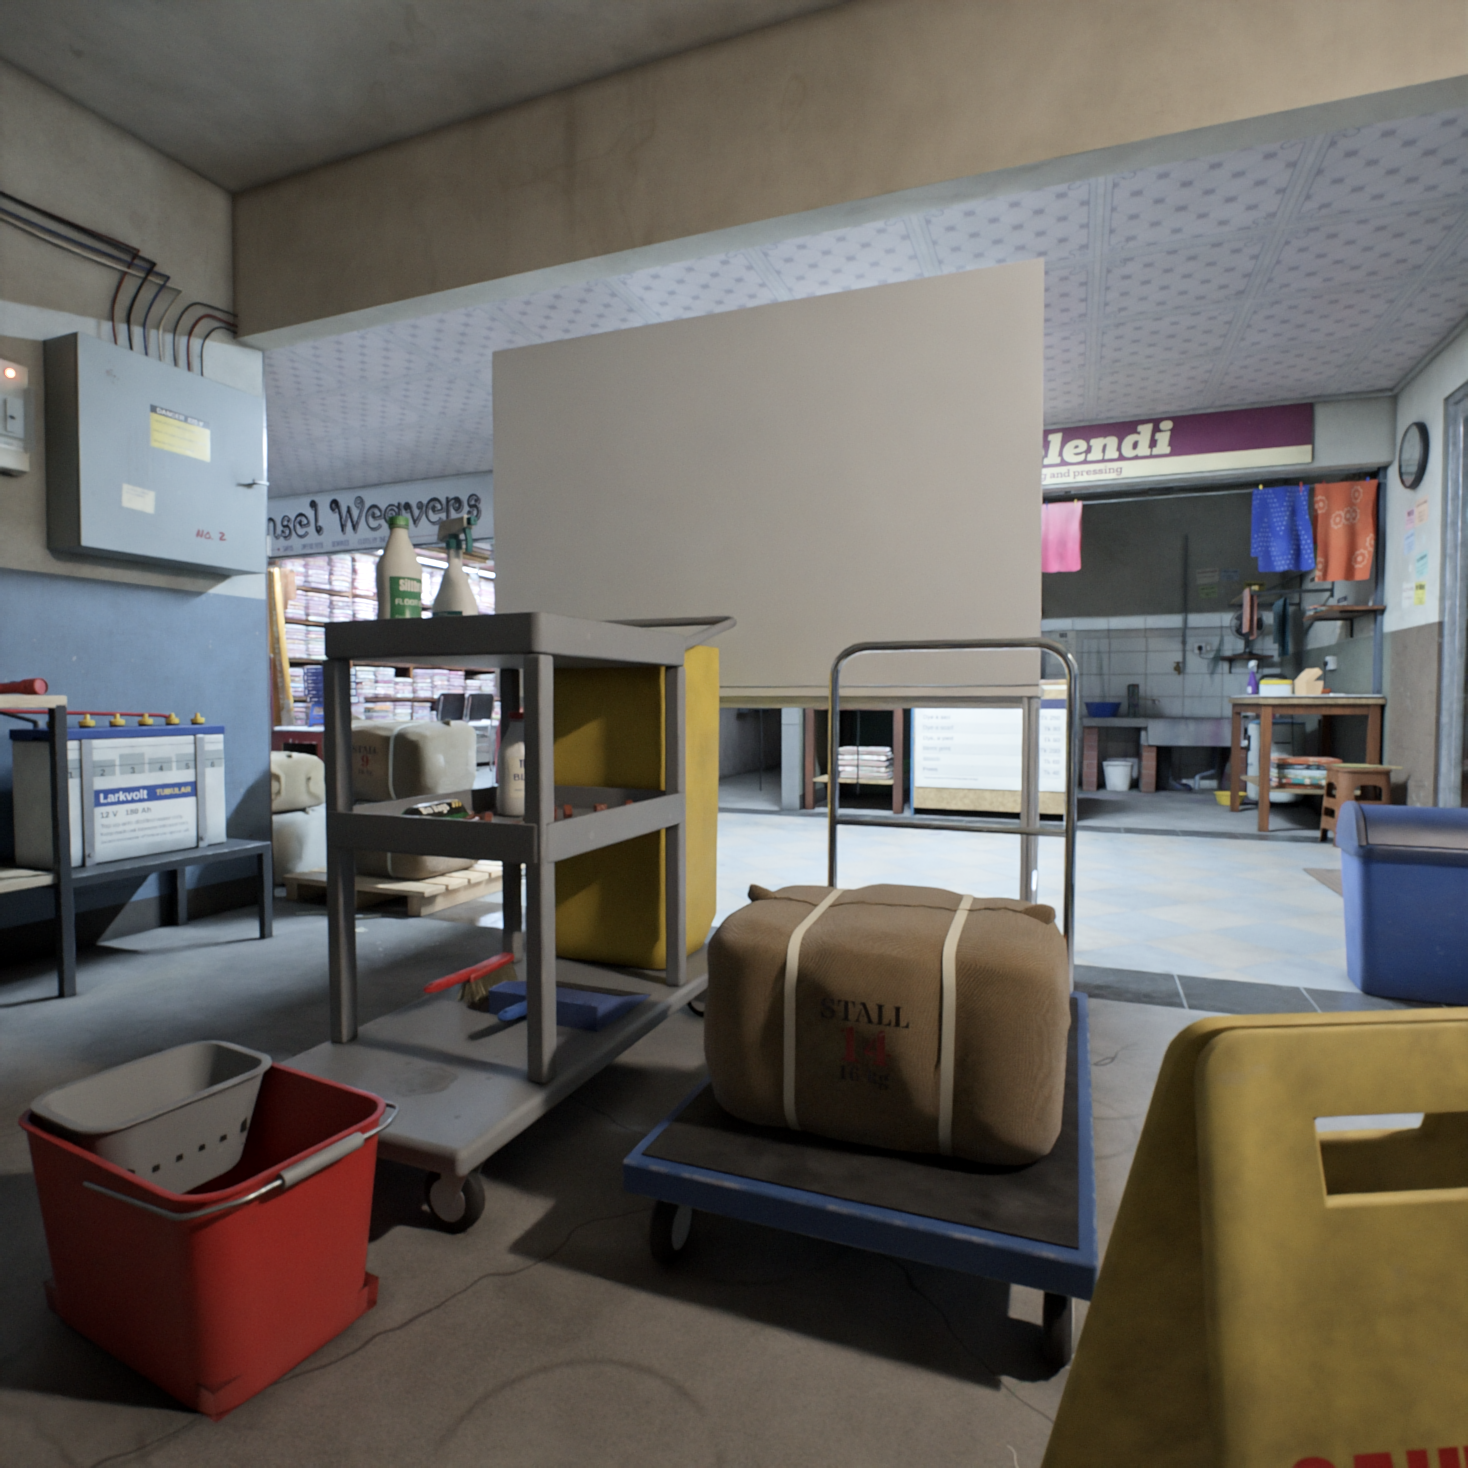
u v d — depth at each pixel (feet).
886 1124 3.648
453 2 7.237
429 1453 2.815
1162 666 24.499
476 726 31.321
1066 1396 1.620
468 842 4.515
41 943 8.273
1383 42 5.877
